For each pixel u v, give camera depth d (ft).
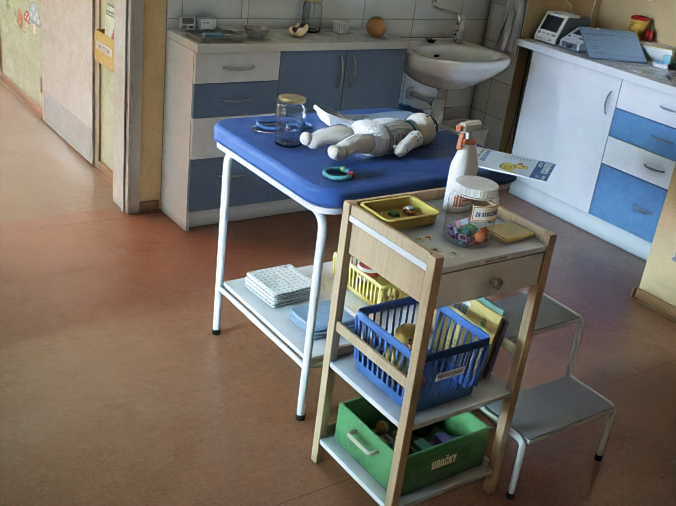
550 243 7.186
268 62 12.538
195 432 8.606
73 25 14.707
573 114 14.632
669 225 12.095
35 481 7.701
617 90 13.842
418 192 7.721
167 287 11.304
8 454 7.985
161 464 8.108
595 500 8.374
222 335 10.364
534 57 15.144
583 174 14.649
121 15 12.330
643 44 14.735
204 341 10.192
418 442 7.937
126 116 12.743
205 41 11.892
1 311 10.270
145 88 12.686
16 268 11.292
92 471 7.908
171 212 13.301
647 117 13.465
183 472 8.042
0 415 8.490
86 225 12.763
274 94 12.820
